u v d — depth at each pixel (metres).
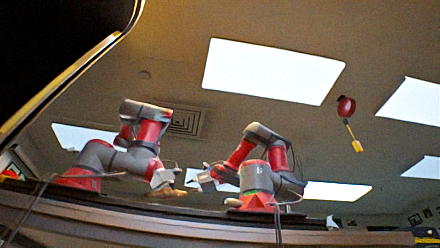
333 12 1.794
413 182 3.785
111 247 0.626
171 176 0.967
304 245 0.465
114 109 2.794
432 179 3.705
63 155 3.700
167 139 3.165
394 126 2.741
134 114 0.796
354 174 3.614
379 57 2.062
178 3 1.827
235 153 0.860
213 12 1.870
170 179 0.953
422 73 2.142
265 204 0.508
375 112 2.514
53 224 0.419
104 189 4.539
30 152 3.394
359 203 4.475
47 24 1.385
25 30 1.417
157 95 2.592
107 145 0.663
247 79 2.277
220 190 4.197
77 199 0.482
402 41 1.915
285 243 0.458
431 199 4.322
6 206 0.426
